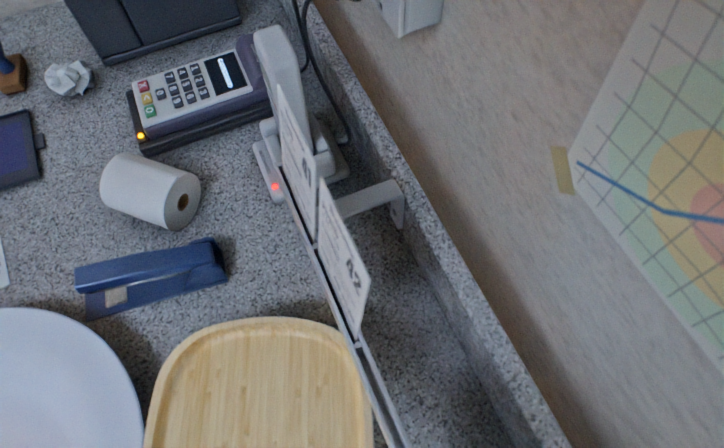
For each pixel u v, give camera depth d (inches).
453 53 18.22
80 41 27.30
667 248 11.59
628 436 16.38
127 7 23.87
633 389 15.11
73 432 16.65
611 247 13.62
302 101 17.98
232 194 21.93
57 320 17.76
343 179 21.98
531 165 15.98
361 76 30.72
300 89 17.47
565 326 17.71
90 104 25.00
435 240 17.23
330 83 22.84
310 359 15.78
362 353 14.62
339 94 21.92
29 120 24.38
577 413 19.33
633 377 14.88
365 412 14.44
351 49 30.63
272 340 16.15
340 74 21.22
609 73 11.32
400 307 19.04
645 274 12.63
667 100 10.11
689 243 10.92
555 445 13.96
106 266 18.15
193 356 16.01
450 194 23.73
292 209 16.16
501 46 15.12
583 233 14.63
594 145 12.68
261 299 19.50
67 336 17.47
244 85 22.71
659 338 13.11
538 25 13.13
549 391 21.10
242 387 15.48
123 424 15.95
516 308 21.23
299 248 20.48
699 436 13.06
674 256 11.47
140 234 21.21
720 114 9.15
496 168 18.33
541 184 15.83
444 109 20.80
